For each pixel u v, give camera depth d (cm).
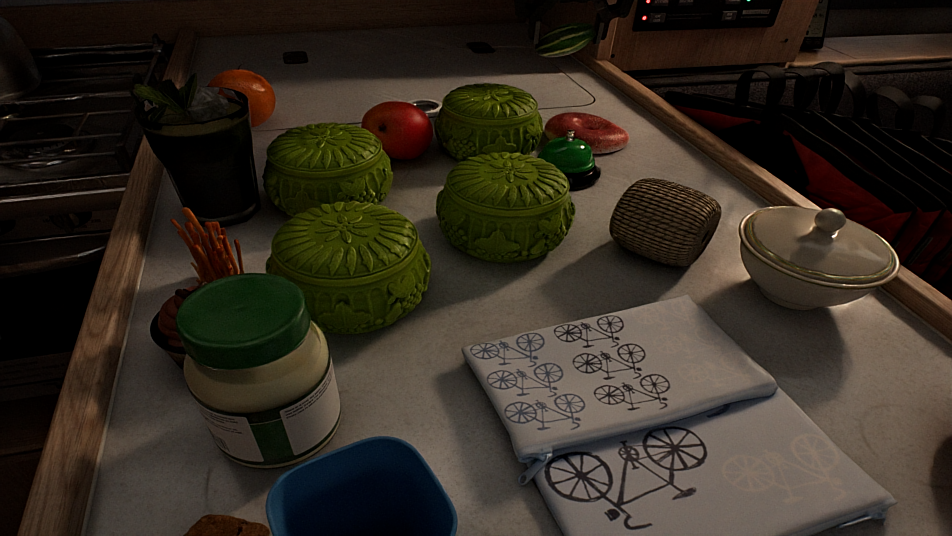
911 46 124.3
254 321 29.2
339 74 88.8
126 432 36.3
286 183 52.9
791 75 101.6
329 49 98.5
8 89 78.4
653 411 37.3
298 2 102.8
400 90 84.3
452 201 50.1
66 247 72.1
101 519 31.6
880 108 109.7
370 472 27.1
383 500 28.5
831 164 64.5
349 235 42.1
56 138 71.3
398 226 43.8
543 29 108.8
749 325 46.3
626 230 50.0
